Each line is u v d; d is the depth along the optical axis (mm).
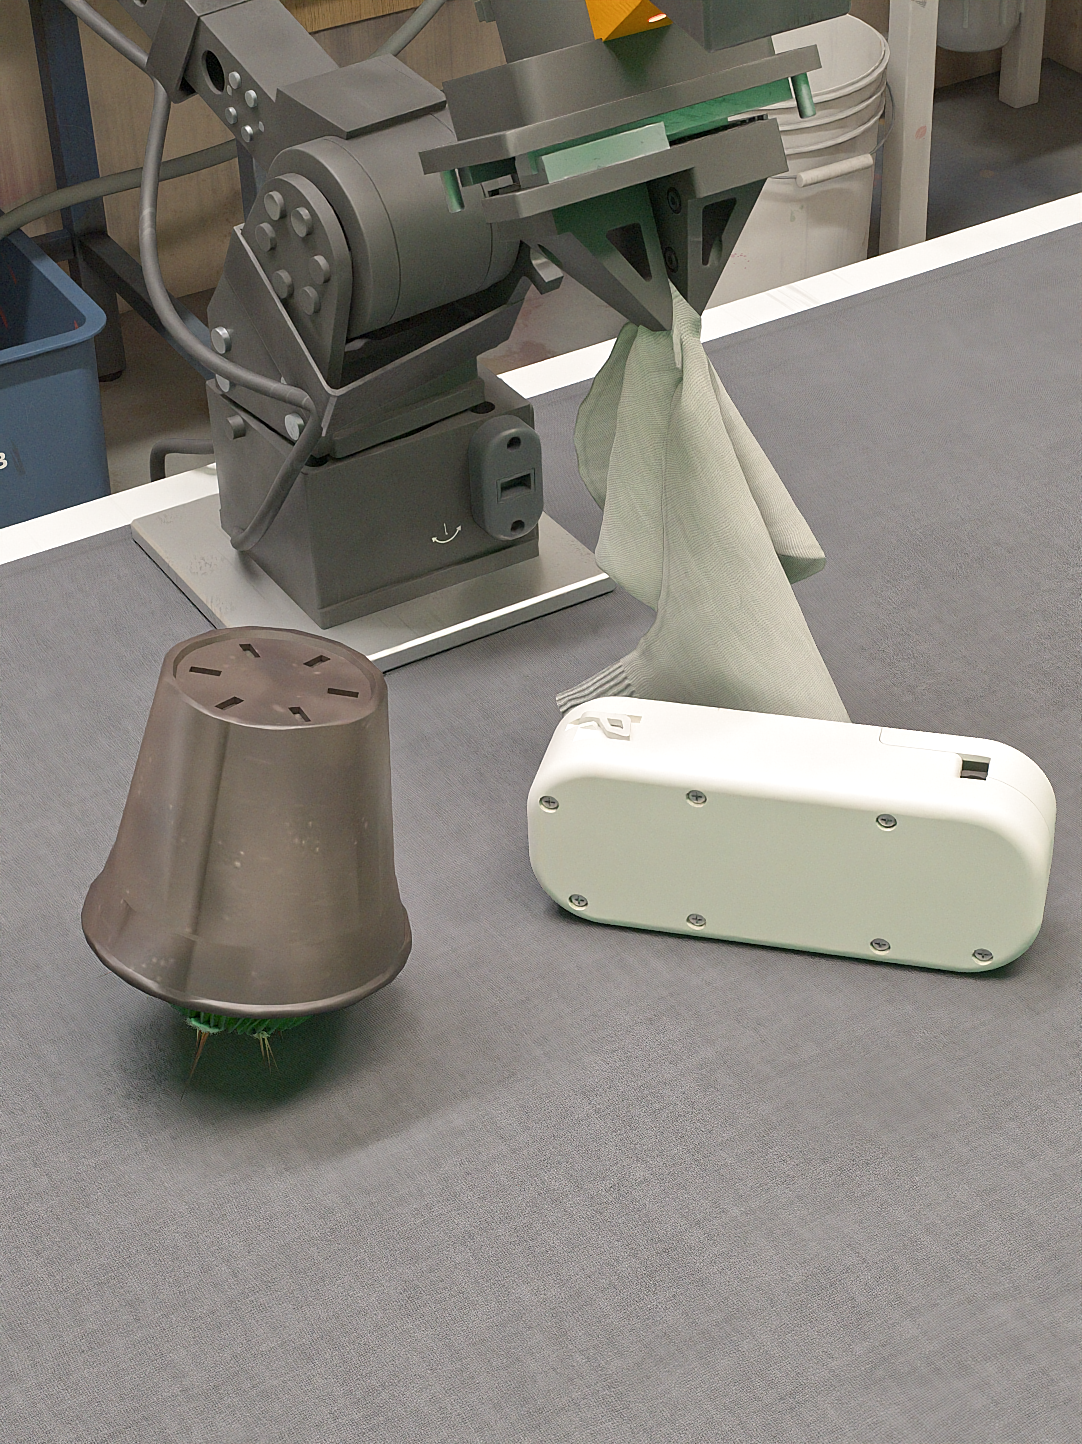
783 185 2876
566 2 772
